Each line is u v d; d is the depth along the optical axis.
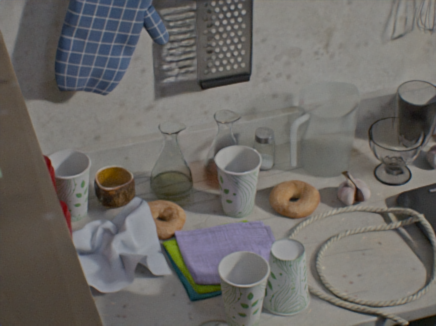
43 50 2.058
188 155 2.244
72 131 2.174
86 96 2.139
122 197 2.119
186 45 2.140
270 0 2.138
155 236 2.070
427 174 2.218
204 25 2.069
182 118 2.231
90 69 2.037
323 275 1.993
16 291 0.599
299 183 2.160
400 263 2.026
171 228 2.078
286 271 1.888
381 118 2.335
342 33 2.228
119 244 2.033
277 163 2.251
